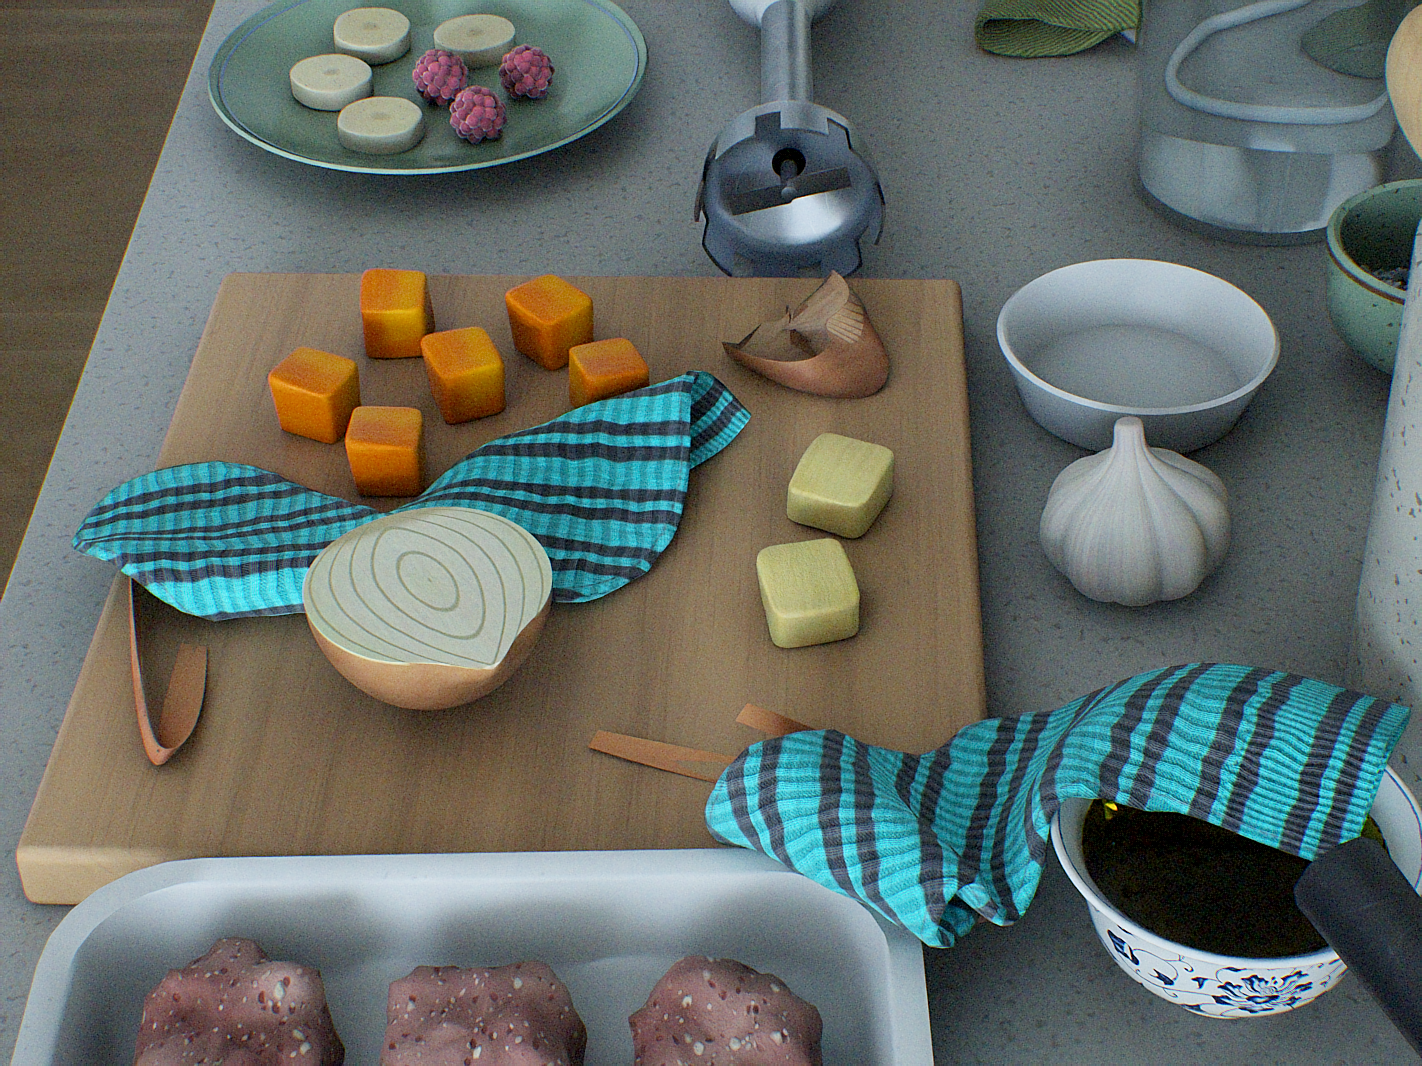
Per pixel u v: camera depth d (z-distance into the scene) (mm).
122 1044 619
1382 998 527
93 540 742
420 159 957
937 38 1043
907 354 828
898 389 812
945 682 702
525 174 962
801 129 856
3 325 2535
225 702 700
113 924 620
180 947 632
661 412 769
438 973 607
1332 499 797
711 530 757
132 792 672
